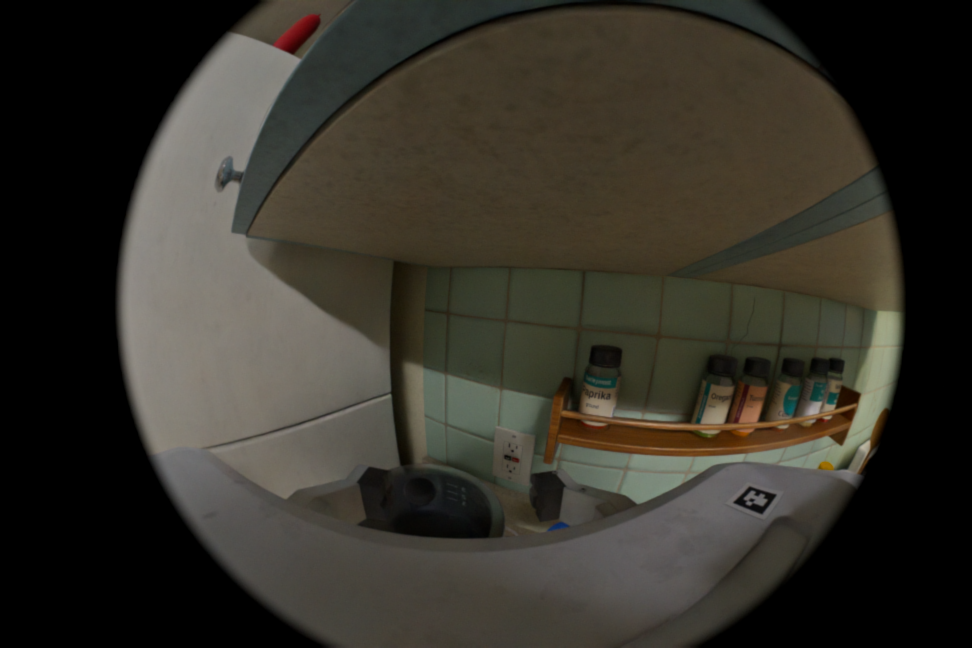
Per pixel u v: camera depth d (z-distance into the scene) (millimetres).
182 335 62
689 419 239
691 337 245
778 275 123
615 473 275
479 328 360
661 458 250
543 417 321
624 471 270
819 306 142
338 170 61
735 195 50
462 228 144
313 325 228
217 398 95
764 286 189
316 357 231
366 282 305
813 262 64
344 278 269
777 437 132
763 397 156
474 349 364
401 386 437
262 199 69
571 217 108
